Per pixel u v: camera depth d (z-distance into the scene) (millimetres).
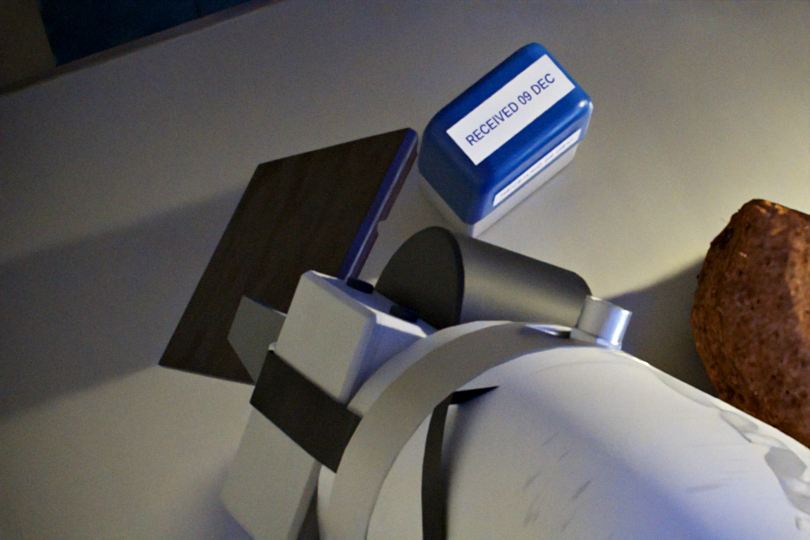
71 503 862
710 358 864
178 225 898
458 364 398
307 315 446
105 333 882
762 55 946
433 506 366
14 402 871
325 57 926
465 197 855
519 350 397
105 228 895
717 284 851
